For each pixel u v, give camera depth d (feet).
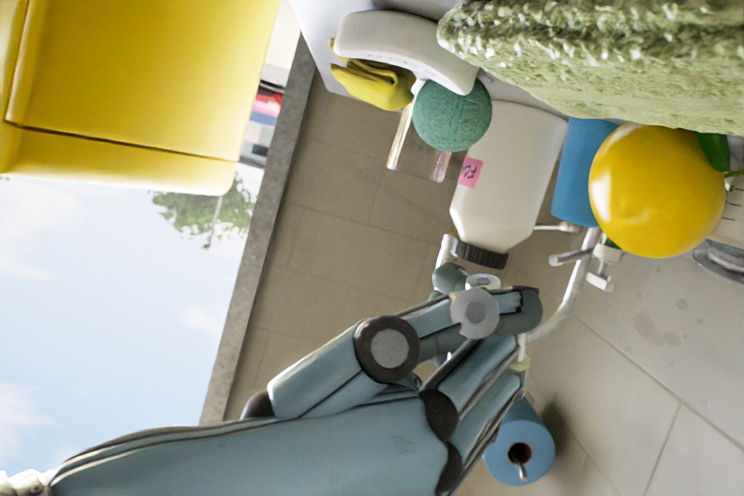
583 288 4.534
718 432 2.781
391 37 1.220
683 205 1.361
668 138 1.383
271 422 0.641
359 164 6.131
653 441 3.222
